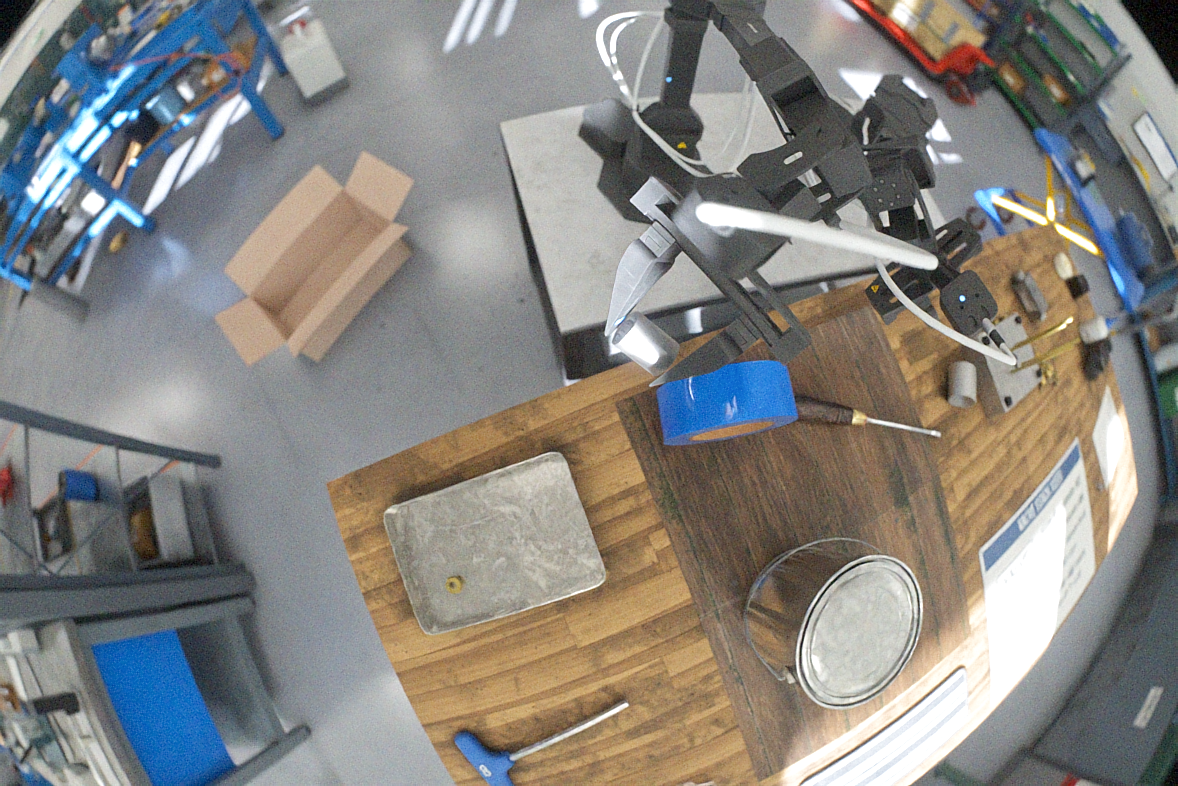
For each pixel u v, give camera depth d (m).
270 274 1.282
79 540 0.759
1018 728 1.082
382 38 1.760
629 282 0.312
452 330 1.426
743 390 0.368
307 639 1.252
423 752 1.188
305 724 1.191
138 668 0.645
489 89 1.629
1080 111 1.014
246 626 1.252
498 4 1.790
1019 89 1.618
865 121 0.584
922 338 0.517
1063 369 0.512
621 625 0.462
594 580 0.469
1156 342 1.153
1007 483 0.479
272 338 1.201
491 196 1.515
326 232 1.392
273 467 1.353
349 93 1.666
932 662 0.438
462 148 1.563
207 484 1.342
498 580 0.469
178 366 1.426
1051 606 0.434
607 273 0.712
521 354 1.410
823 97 0.216
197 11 0.732
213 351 1.433
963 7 1.462
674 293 0.706
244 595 1.273
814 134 0.218
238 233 1.530
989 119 1.748
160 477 1.078
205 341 1.442
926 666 0.437
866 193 0.302
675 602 0.466
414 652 0.456
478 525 0.479
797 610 0.346
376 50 1.735
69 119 0.637
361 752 1.180
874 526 0.475
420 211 1.510
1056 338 0.523
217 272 1.498
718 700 0.444
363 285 1.370
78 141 0.722
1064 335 0.525
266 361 1.419
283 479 1.346
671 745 0.434
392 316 1.438
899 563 0.330
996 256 0.548
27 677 0.351
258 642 1.243
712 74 1.652
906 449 0.490
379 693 1.225
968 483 0.481
